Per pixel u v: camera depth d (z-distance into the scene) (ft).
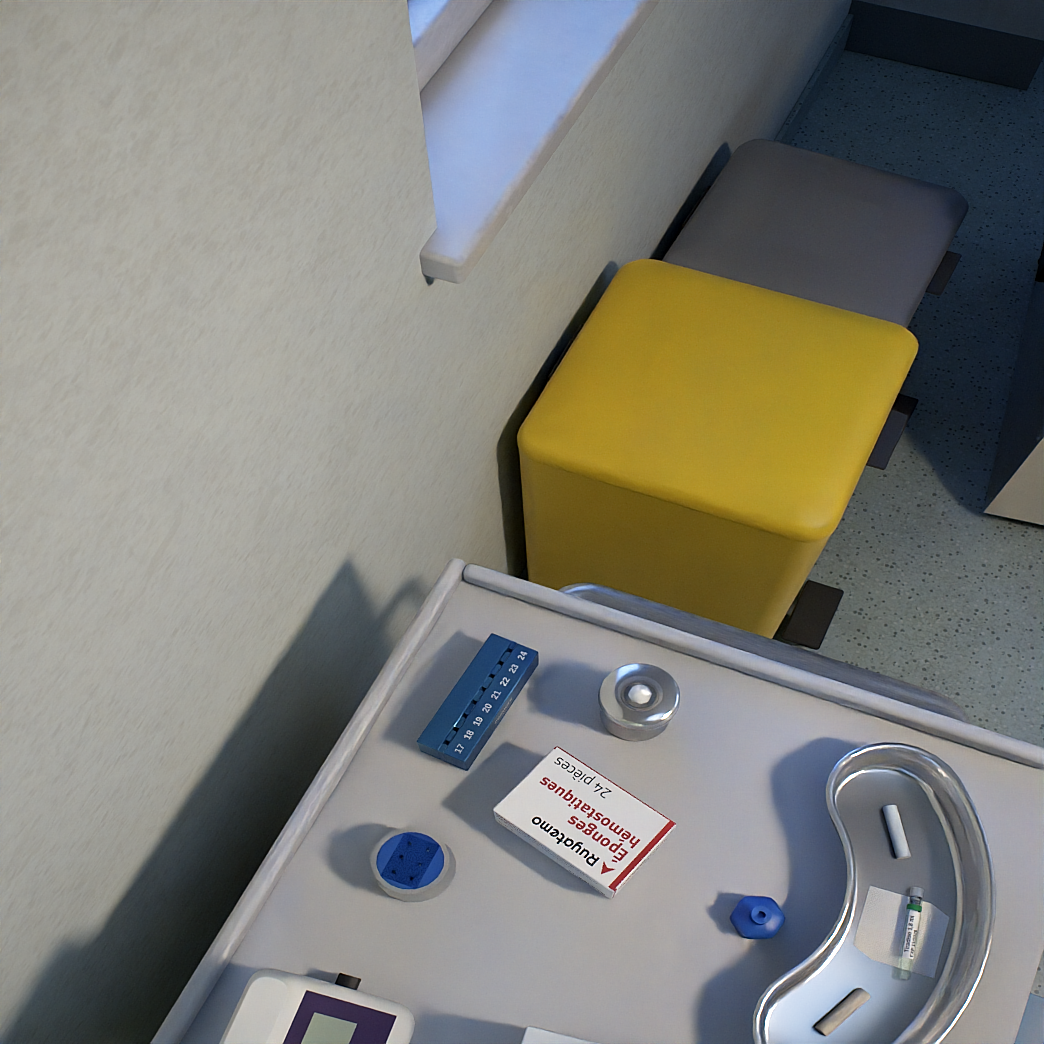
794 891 2.598
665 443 4.003
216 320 2.112
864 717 2.781
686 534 4.217
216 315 2.105
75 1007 2.905
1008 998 2.486
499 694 2.726
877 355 4.160
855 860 2.617
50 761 2.257
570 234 3.915
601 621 2.861
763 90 5.927
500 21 3.190
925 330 6.577
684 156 4.953
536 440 4.059
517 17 3.196
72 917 2.658
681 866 2.629
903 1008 2.473
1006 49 7.218
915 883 2.591
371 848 2.664
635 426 4.035
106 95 1.601
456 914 2.592
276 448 2.568
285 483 2.692
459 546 4.358
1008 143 7.224
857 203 5.111
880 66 7.563
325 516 3.006
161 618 2.420
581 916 2.584
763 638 3.171
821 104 7.416
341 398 2.773
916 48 7.437
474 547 4.573
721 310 4.258
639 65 3.797
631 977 2.523
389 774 2.743
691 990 2.508
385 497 3.364
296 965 2.549
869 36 7.481
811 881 2.608
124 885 2.853
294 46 1.961
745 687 2.823
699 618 3.201
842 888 2.599
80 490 1.953
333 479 2.946
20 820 2.250
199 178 1.879
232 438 2.362
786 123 6.945
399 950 2.559
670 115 4.440
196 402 2.173
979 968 2.402
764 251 5.004
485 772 2.740
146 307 1.899
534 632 2.902
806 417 4.034
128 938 3.028
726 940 2.554
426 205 2.737
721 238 5.048
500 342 3.725
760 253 5.001
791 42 6.056
